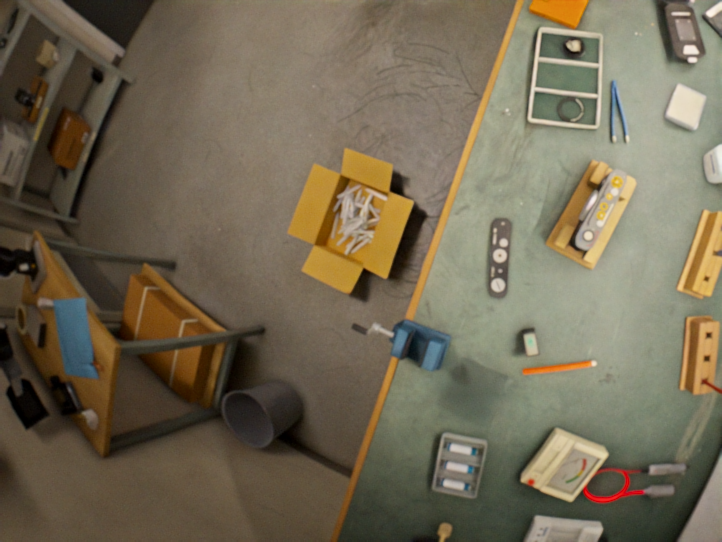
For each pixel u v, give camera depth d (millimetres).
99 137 1619
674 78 735
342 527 351
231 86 1737
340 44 1814
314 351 1196
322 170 1405
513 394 498
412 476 423
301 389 1116
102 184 1486
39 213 1071
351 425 1057
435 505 394
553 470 408
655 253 592
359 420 1070
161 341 705
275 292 1300
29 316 457
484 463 439
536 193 651
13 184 934
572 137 692
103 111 1567
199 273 1315
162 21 1977
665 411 463
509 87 742
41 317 483
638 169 659
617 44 774
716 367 489
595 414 474
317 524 571
